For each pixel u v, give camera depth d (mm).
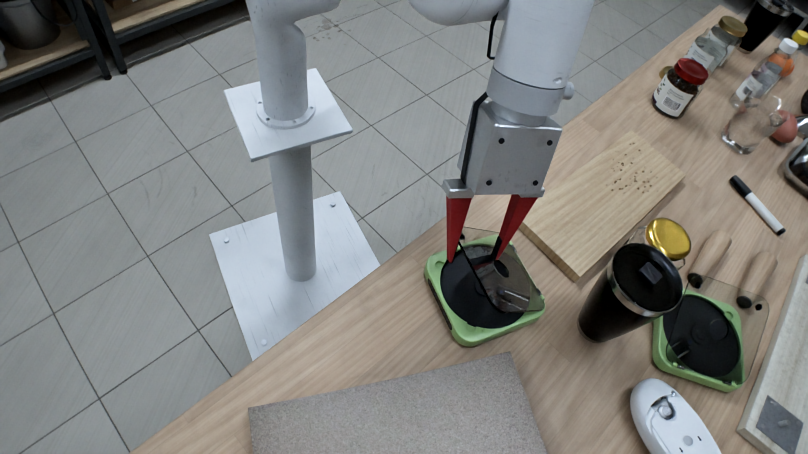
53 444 1154
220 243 1579
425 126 2058
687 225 776
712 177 858
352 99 2098
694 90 912
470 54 2420
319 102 1039
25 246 1471
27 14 1666
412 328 606
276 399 530
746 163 900
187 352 1361
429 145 1995
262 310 1463
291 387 541
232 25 2315
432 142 2007
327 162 1867
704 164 877
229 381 534
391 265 656
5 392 1207
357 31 2409
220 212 1667
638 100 965
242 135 954
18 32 1701
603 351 620
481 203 742
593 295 574
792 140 928
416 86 2208
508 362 558
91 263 1475
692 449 504
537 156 494
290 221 1265
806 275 725
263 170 1801
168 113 1909
